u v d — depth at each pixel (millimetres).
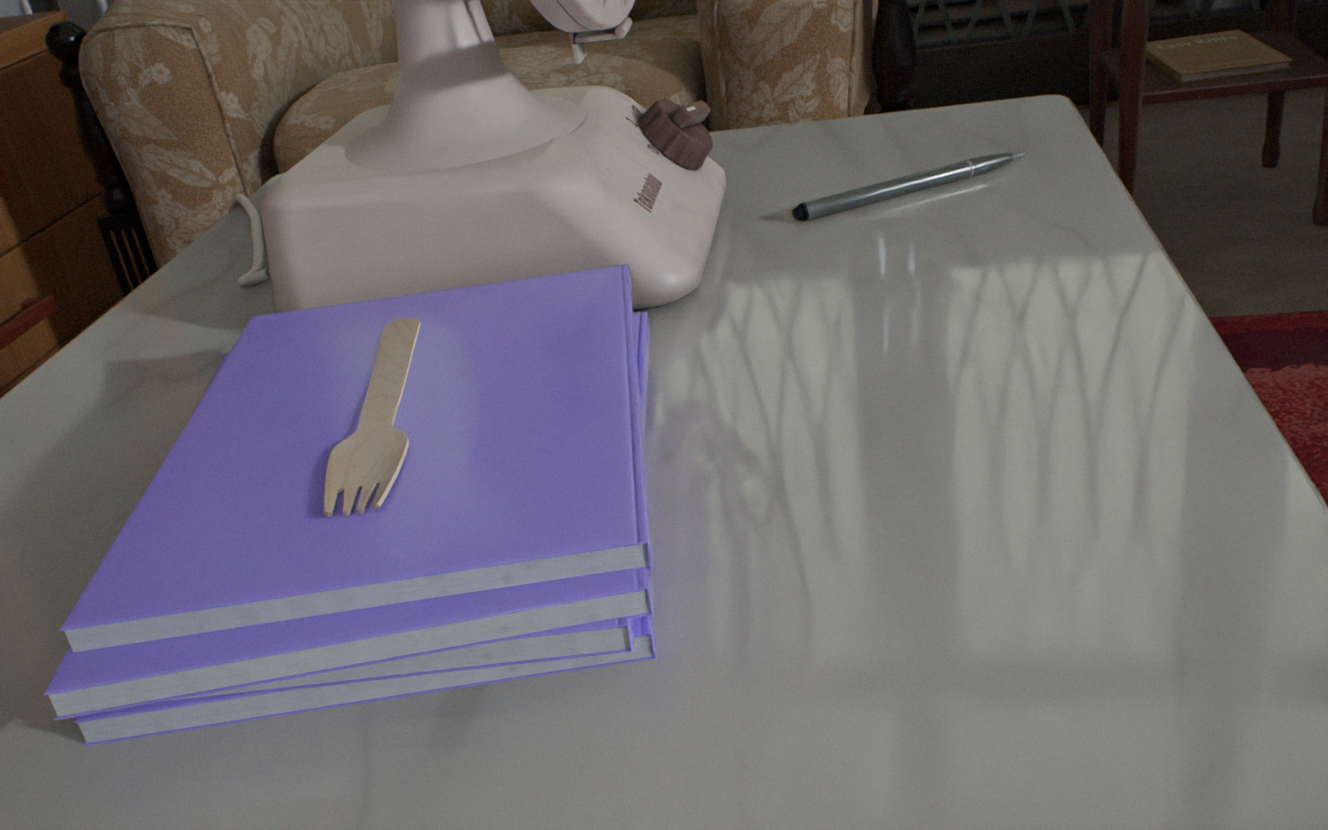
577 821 325
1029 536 408
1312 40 2259
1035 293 570
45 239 1743
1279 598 367
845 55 1334
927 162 753
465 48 628
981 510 424
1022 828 305
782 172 774
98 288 1850
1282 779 309
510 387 470
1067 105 813
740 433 492
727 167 798
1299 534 392
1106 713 335
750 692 359
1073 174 700
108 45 1396
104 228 1550
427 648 365
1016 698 344
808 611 388
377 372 495
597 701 364
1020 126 789
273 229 614
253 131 1467
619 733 351
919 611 381
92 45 1405
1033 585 385
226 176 1455
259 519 408
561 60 1459
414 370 495
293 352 526
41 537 493
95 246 1849
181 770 363
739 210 724
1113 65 1816
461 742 357
